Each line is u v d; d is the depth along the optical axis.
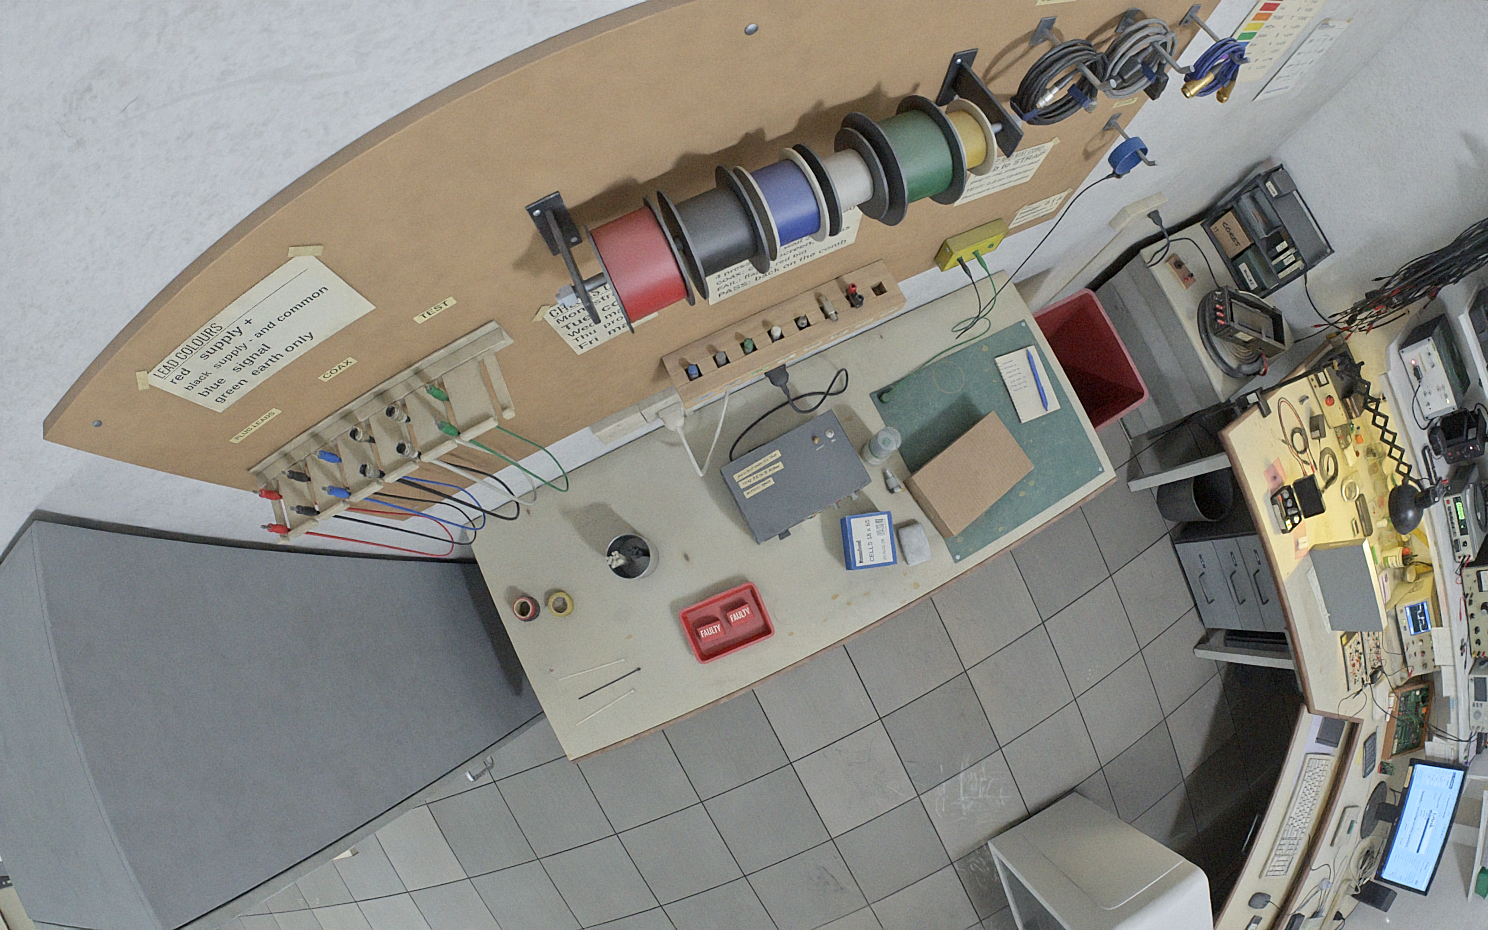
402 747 0.840
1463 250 0.770
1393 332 1.179
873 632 2.038
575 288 0.446
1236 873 1.766
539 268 0.520
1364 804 1.138
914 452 1.236
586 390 0.841
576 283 0.434
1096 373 1.486
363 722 0.777
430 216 0.386
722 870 1.873
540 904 1.832
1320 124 1.137
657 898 1.848
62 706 0.281
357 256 0.377
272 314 0.368
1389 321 1.174
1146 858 1.259
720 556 1.202
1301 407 1.412
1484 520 0.836
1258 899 1.158
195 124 0.212
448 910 1.810
